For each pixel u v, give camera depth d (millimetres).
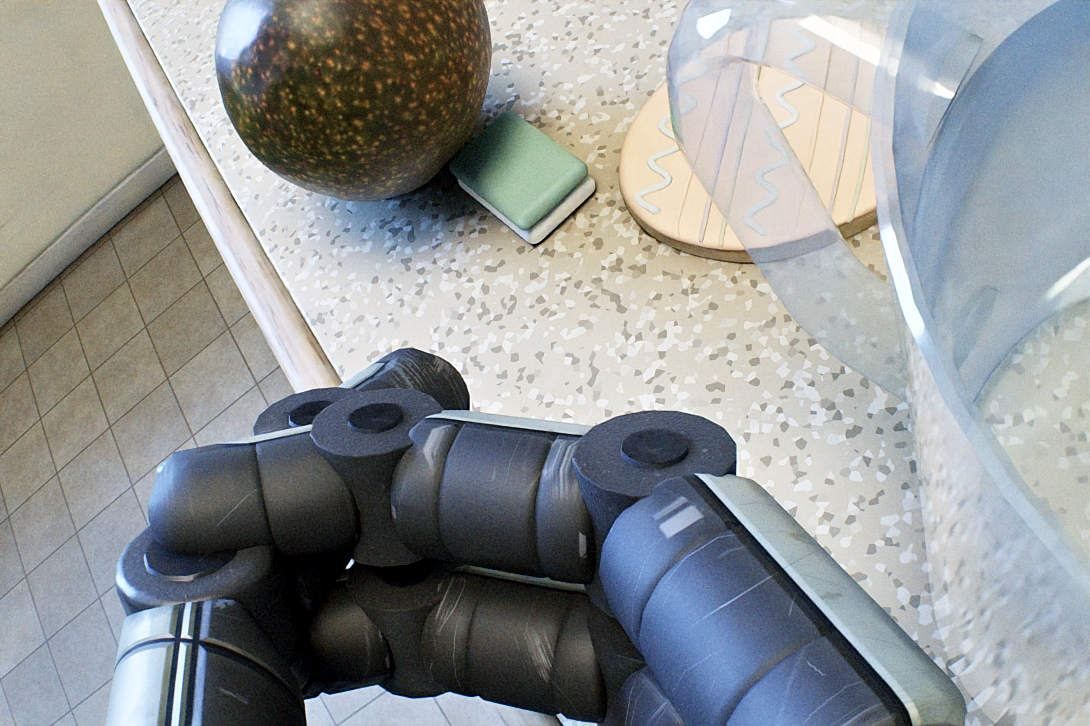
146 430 1441
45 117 1477
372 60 218
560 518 105
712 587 86
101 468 1438
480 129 297
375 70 219
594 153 279
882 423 218
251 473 112
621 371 245
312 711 1151
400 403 122
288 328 285
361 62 217
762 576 85
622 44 296
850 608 81
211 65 360
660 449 106
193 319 1513
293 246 300
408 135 233
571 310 257
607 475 103
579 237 267
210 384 1440
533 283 265
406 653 125
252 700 92
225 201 321
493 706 216
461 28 233
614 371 245
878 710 69
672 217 252
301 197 309
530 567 109
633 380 243
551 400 247
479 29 241
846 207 237
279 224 306
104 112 1539
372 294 281
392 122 227
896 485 210
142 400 1472
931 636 193
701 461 104
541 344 256
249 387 1413
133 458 1425
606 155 277
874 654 75
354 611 124
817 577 85
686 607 86
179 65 368
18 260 1623
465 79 238
